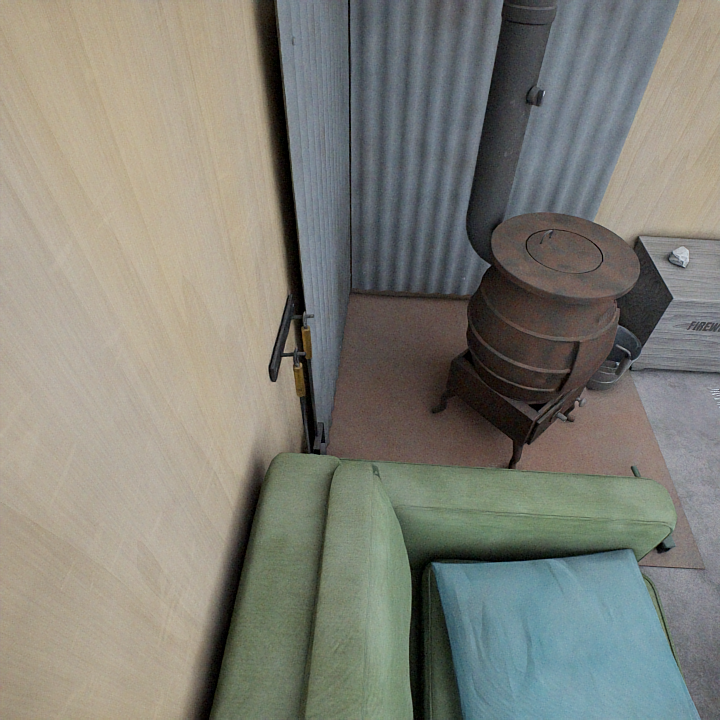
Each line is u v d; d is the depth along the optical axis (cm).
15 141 26.6
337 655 59.2
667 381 200.9
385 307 229.2
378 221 202.5
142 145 40.5
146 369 43.8
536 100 116.1
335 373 178.8
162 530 49.0
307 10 84.0
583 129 168.9
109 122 35.5
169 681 52.5
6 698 28.1
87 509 35.7
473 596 93.2
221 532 68.5
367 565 66.7
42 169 28.9
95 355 35.7
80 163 32.5
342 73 145.2
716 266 186.0
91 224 34.2
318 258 121.4
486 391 159.7
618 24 145.3
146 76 40.2
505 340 136.5
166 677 51.7
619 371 146.0
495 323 137.4
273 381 93.5
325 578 66.0
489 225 142.5
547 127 170.5
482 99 164.6
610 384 193.6
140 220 41.0
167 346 47.8
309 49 88.5
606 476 104.9
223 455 67.5
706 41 149.7
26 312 28.4
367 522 70.7
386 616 65.6
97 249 35.1
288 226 101.6
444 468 104.8
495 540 104.3
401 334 216.9
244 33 64.8
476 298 147.5
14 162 26.6
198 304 55.2
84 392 34.6
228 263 64.7
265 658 62.2
